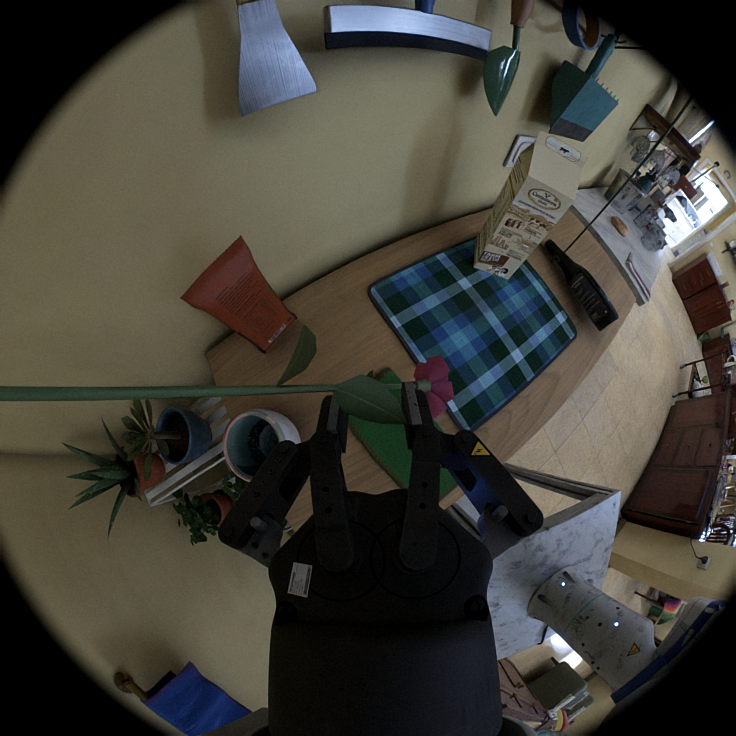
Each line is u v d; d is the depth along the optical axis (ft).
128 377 0.834
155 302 0.679
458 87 0.437
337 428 0.384
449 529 0.237
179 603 0.833
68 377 0.465
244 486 1.499
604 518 1.013
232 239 0.722
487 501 0.283
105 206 0.246
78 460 0.739
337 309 1.190
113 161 0.166
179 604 0.825
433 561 0.205
